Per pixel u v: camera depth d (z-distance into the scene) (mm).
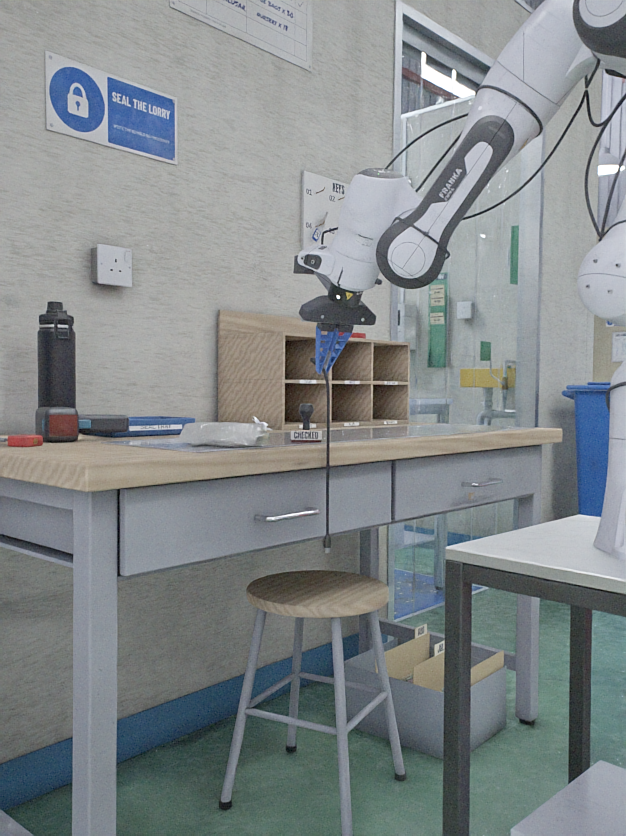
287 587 1669
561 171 3426
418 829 1561
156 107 1839
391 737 1742
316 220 2250
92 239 1728
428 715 1869
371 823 1580
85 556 1058
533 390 3315
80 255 1708
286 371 2065
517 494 1913
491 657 1974
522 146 1070
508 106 1039
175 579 1932
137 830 1551
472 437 1697
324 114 2277
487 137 1036
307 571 1816
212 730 1994
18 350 1611
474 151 1043
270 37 2103
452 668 982
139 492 1089
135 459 1073
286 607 1540
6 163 1581
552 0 1009
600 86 3687
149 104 1824
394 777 1764
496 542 1018
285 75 2154
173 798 1669
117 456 1117
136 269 1816
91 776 1066
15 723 1638
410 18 2564
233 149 2023
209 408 1993
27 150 1612
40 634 1671
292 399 2053
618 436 969
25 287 1618
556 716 2102
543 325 3357
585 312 3668
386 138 2498
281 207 2159
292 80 2174
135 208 1808
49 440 1366
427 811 1627
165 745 1911
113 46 1753
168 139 1867
